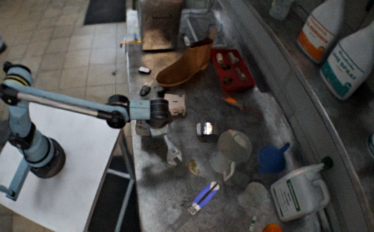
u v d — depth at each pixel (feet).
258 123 2.938
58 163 2.294
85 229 2.104
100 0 9.821
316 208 1.722
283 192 2.108
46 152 2.140
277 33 1.846
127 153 3.532
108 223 4.414
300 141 2.508
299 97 2.323
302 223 2.174
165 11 2.941
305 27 1.641
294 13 2.203
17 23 8.351
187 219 2.101
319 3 1.886
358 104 1.461
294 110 2.584
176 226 2.066
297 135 2.562
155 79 3.174
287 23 2.009
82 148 2.599
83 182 2.356
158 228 2.033
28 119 1.667
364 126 1.330
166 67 3.121
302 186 1.844
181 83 3.187
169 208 2.168
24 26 8.217
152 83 3.123
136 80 3.122
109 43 7.887
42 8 9.186
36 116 2.758
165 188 2.289
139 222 4.541
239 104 2.999
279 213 2.177
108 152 2.621
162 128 1.980
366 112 1.424
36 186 2.217
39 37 7.800
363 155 1.176
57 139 2.614
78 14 8.955
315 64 1.660
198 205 2.186
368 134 1.291
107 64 7.225
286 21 2.032
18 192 1.917
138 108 1.615
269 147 2.621
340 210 1.728
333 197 1.944
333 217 1.914
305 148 2.419
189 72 3.111
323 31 1.456
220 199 2.282
